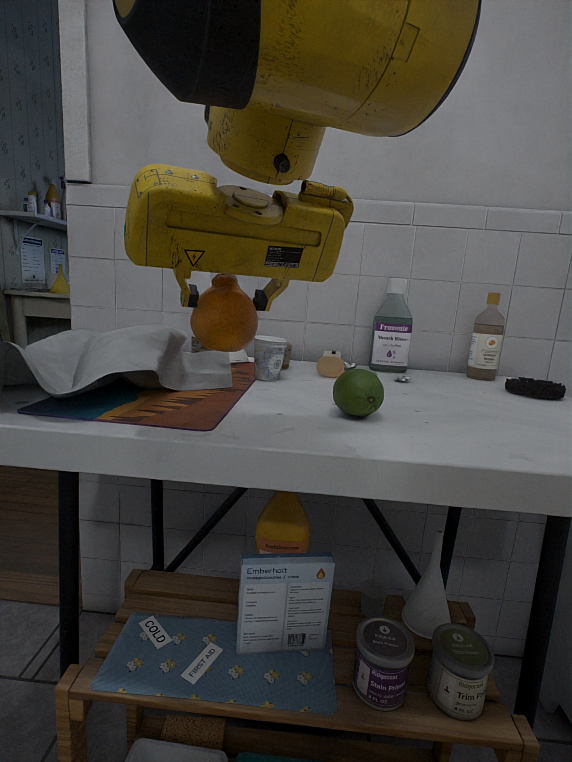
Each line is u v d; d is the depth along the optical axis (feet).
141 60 2.797
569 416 1.965
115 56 2.802
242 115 0.927
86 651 3.285
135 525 3.483
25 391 1.762
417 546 3.360
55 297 7.093
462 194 2.841
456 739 1.564
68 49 2.764
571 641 2.832
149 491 3.411
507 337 2.987
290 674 1.764
